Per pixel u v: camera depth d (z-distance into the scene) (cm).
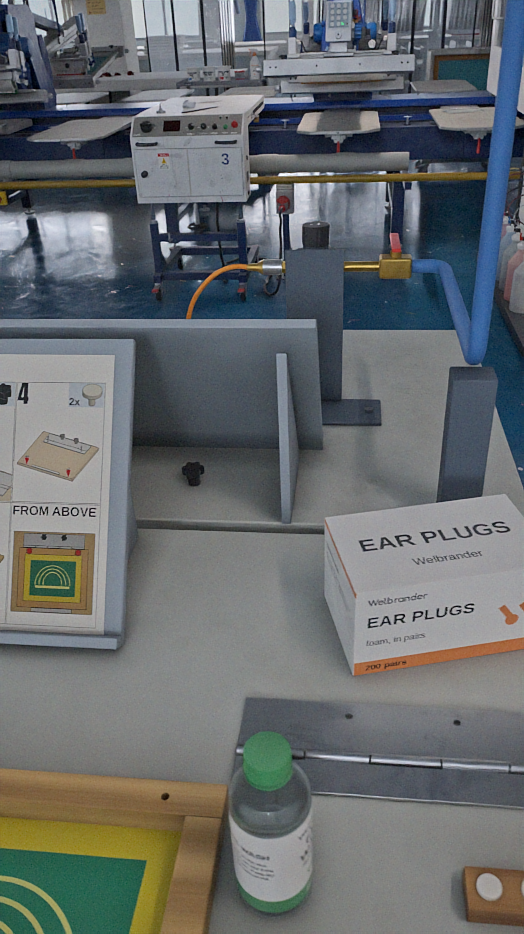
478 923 54.1
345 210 610.4
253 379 94.0
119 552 78.8
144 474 108.8
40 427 80.4
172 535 95.8
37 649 79.4
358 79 446.7
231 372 92.8
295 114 520.8
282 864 50.8
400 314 401.3
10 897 56.8
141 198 403.7
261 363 90.3
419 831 60.2
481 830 60.1
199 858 56.5
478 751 66.0
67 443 80.0
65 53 586.4
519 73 68.0
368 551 73.7
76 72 591.1
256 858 50.5
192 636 80.1
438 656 74.9
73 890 57.1
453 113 444.0
